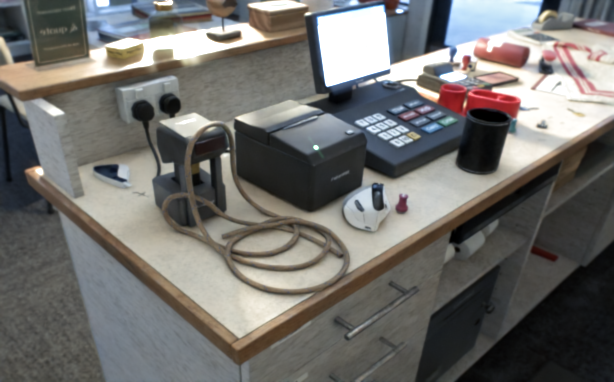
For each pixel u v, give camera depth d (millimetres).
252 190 984
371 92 1240
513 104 1224
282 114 975
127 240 842
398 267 917
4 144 2575
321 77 1070
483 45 1691
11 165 2820
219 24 2730
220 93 1195
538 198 1409
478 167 1051
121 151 1089
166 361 973
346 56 1099
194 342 836
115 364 1251
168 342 923
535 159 1128
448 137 1129
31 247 2228
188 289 749
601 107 1399
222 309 717
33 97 900
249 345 671
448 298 1257
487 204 1009
